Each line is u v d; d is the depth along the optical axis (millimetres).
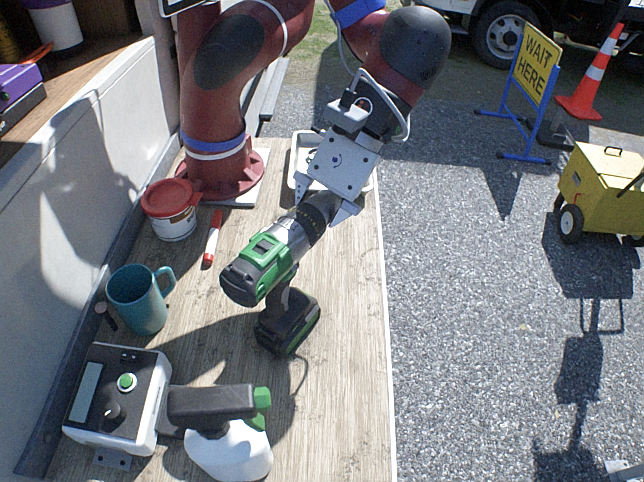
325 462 498
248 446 386
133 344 600
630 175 1819
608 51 2897
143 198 716
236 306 666
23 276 432
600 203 1809
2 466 389
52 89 574
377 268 739
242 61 626
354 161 502
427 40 430
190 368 581
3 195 390
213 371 581
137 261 719
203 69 623
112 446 448
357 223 818
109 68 626
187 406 309
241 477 443
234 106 721
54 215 497
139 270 603
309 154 972
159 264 718
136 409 466
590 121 3246
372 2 529
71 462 457
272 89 2347
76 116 526
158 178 856
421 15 427
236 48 604
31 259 448
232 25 595
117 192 690
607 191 1748
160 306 603
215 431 338
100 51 696
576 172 2007
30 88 507
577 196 2001
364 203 861
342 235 792
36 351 456
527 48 2460
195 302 666
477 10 3323
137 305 551
